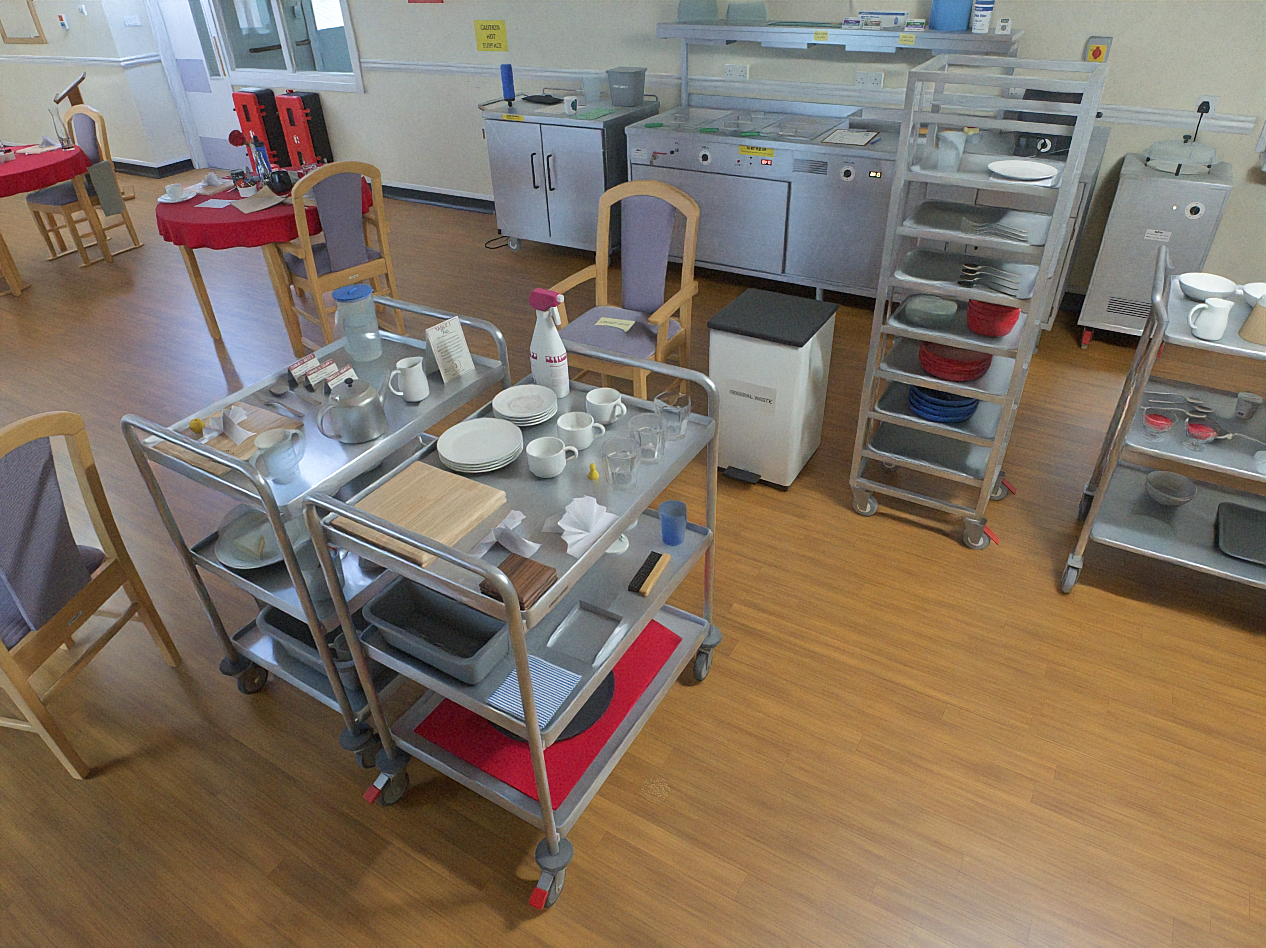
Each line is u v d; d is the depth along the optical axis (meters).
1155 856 1.849
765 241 4.402
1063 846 1.881
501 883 1.860
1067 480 3.094
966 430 2.647
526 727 1.505
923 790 2.022
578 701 1.624
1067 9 3.725
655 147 4.446
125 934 1.777
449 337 2.083
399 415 1.961
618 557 2.001
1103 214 4.087
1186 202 3.449
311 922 1.794
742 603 2.601
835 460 3.260
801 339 2.719
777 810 1.992
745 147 4.178
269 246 3.854
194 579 2.064
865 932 1.740
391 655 1.728
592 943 1.742
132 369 4.180
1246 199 3.735
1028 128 2.059
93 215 5.421
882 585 2.647
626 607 1.855
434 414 1.948
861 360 3.977
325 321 4.027
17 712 2.313
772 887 1.831
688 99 4.889
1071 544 2.782
